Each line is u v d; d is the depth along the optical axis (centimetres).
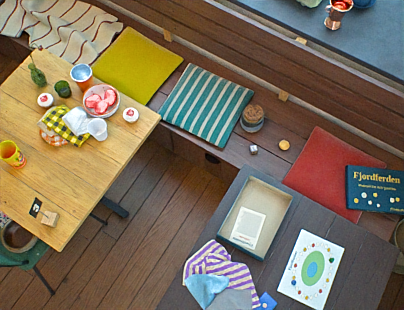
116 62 237.3
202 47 230.9
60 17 255.3
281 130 228.1
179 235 249.5
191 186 261.1
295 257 170.5
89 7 257.9
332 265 169.3
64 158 186.7
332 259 167.4
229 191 181.3
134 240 248.2
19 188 181.4
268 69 214.5
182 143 241.4
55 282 239.0
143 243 247.6
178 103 227.7
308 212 178.0
